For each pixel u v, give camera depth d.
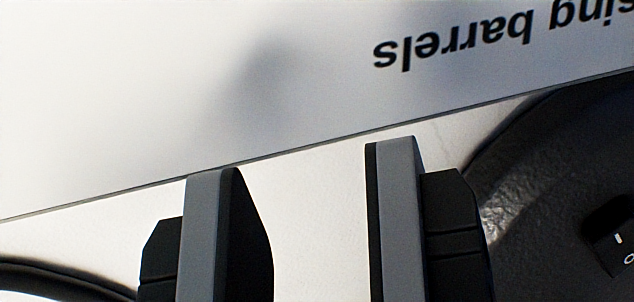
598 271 0.372
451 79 0.245
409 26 0.234
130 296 0.337
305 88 0.232
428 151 0.352
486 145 0.360
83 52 0.209
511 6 0.241
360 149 0.342
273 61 0.226
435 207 0.175
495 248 0.351
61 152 0.218
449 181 0.177
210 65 0.221
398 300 0.160
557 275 0.366
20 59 0.205
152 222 0.327
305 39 0.226
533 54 0.250
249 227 0.187
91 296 0.323
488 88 0.250
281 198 0.340
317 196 0.345
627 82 0.347
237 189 0.184
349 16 0.227
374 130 0.243
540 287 0.366
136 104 0.219
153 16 0.211
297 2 0.221
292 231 0.348
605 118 0.345
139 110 0.220
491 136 0.359
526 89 0.254
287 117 0.234
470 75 0.246
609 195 0.357
